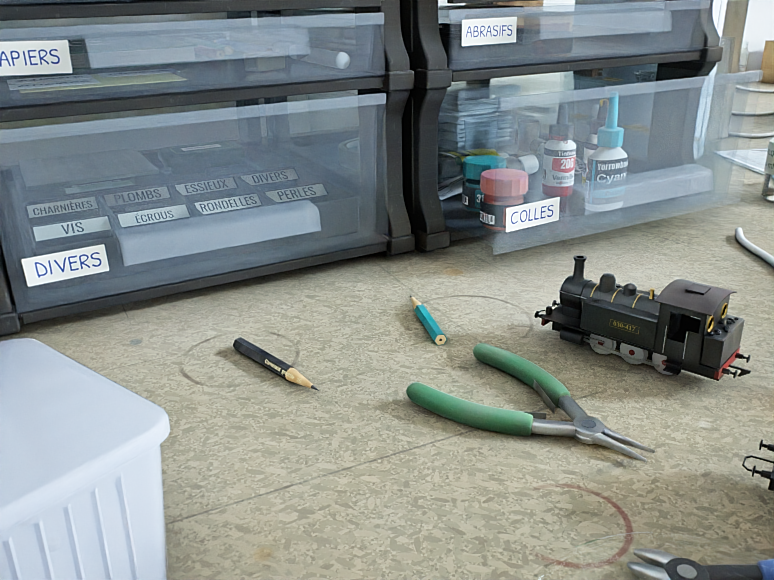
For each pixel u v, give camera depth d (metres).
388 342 0.426
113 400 0.372
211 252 0.494
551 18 0.700
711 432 0.335
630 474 0.308
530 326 0.441
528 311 0.461
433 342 0.424
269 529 0.281
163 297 0.495
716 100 0.903
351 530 0.280
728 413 0.349
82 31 0.888
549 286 0.498
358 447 0.330
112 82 0.452
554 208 0.516
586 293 0.402
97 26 0.894
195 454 0.328
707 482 0.302
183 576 0.260
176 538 0.278
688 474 0.307
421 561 0.264
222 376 0.393
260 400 0.369
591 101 0.893
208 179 0.600
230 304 0.481
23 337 0.442
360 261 0.551
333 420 0.351
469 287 0.499
